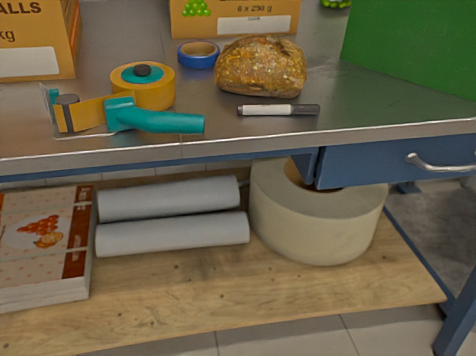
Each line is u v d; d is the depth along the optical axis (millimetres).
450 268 1394
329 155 721
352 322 1315
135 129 650
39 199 1313
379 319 1326
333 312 1118
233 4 938
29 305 1106
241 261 1236
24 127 652
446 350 1191
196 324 1074
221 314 1097
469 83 719
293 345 1251
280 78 701
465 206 1633
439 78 749
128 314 1096
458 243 1481
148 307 1112
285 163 1317
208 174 1567
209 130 649
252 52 710
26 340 1045
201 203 1331
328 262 1221
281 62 703
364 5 794
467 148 762
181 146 624
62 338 1047
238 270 1209
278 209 1174
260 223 1275
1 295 1063
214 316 1092
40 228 1213
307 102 725
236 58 713
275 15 964
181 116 602
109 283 1172
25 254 1137
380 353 1241
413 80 783
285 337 1270
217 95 745
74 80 787
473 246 1472
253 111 678
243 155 697
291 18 972
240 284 1171
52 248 1153
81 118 629
